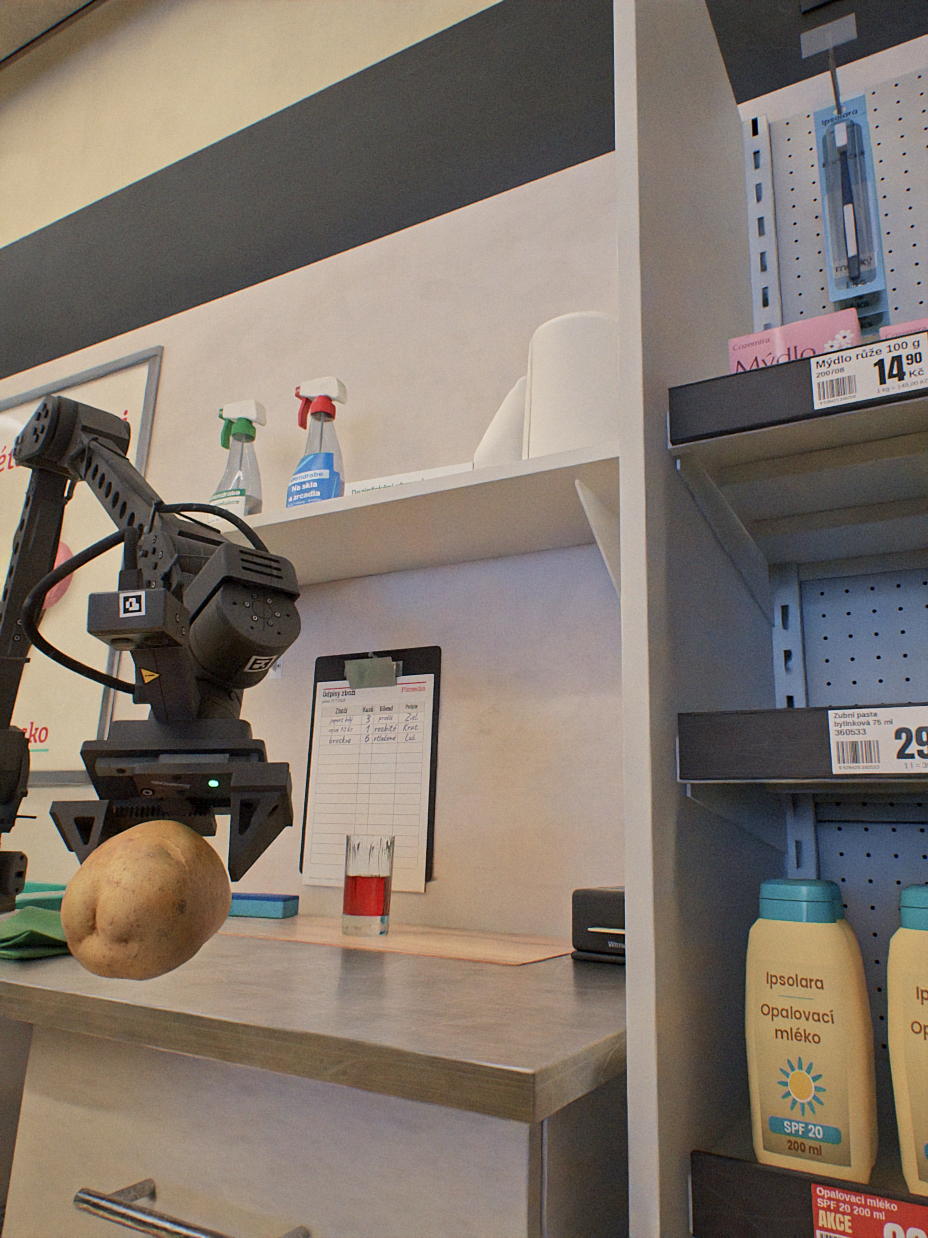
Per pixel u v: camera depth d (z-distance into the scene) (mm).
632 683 545
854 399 563
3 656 955
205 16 1956
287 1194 515
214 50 1904
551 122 1371
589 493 982
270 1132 530
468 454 1295
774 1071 515
